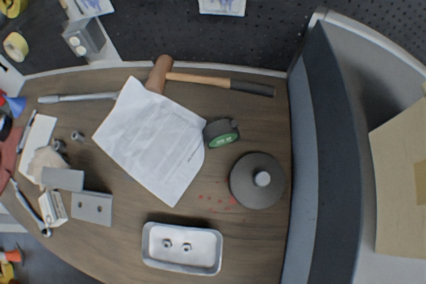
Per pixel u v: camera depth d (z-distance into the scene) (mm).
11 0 126
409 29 172
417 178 84
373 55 235
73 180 248
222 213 345
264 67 452
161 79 419
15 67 430
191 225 335
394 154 122
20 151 377
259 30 339
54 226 309
